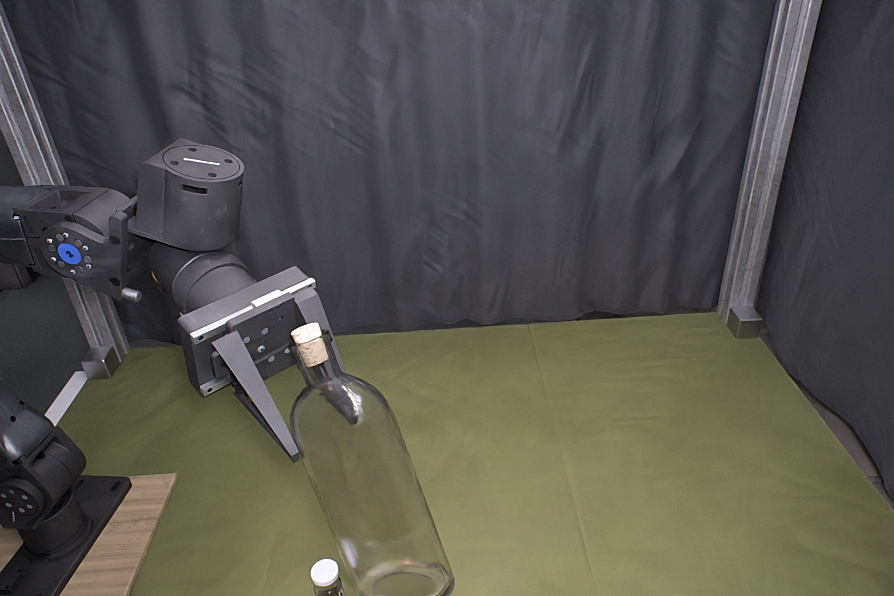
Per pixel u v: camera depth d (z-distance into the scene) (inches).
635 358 41.13
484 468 34.02
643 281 44.32
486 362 41.50
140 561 29.96
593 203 41.56
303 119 37.81
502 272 43.27
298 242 41.83
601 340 42.89
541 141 38.84
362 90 37.00
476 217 41.05
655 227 42.29
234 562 30.00
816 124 36.41
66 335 112.45
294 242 42.00
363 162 39.45
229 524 31.82
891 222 30.48
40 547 29.34
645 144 39.13
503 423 36.76
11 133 35.48
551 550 29.70
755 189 38.77
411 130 38.74
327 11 35.14
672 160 39.91
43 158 36.27
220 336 19.14
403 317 44.40
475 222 41.29
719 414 36.57
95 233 20.26
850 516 30.55
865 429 34.06
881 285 31.73
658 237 42.57
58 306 120.67
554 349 42.31
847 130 32.80
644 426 36.05
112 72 36.16
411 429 36.71
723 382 38.82
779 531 30.02
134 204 20.37
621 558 29.19
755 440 34.80
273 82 36.67
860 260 32.51
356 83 36.93
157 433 37.48
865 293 32.66
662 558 29.11
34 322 116.44
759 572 28.34
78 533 30.23
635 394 38.29
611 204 41.56
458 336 44.04
